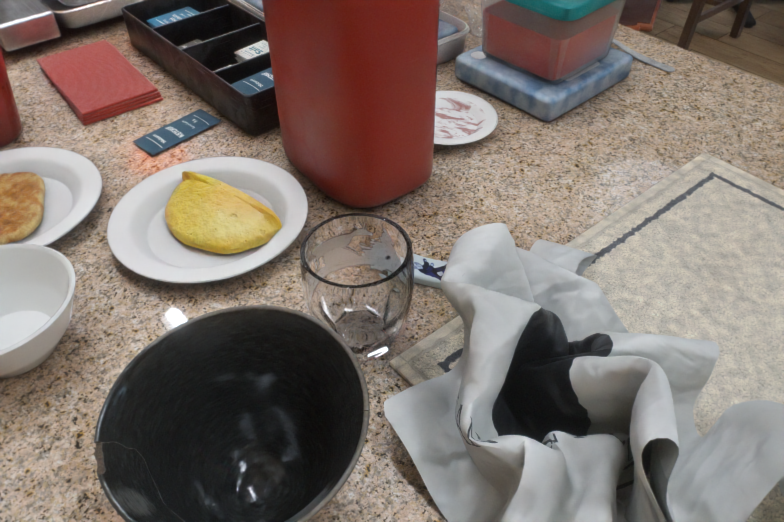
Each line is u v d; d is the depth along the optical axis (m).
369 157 0.560
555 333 0.423
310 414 0.402
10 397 0.466
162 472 0.361
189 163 0.639
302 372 0.387
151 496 0.333
